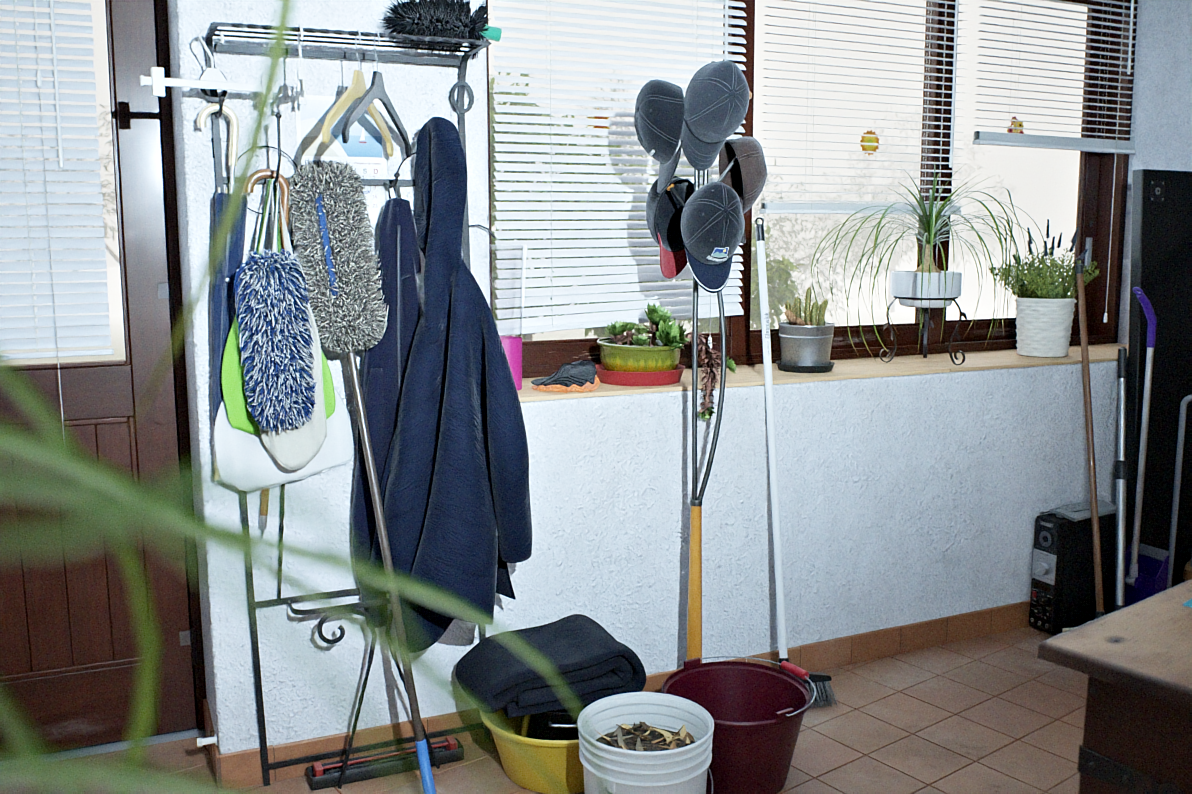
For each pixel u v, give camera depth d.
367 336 2.478
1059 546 3.579
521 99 3.042
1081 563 3.630
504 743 2.615
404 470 2.517
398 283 2.553
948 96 3.802
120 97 2.646
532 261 3.133
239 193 0.389
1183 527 3.854
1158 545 3.804
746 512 3.166
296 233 2.457
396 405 2.604
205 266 0.391
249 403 2.368
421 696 2.811
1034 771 2.701
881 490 3.371
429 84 2.605
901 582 3.458
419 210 2.574
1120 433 3.687
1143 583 3.601
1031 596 3.692
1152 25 4.007
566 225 3.152
